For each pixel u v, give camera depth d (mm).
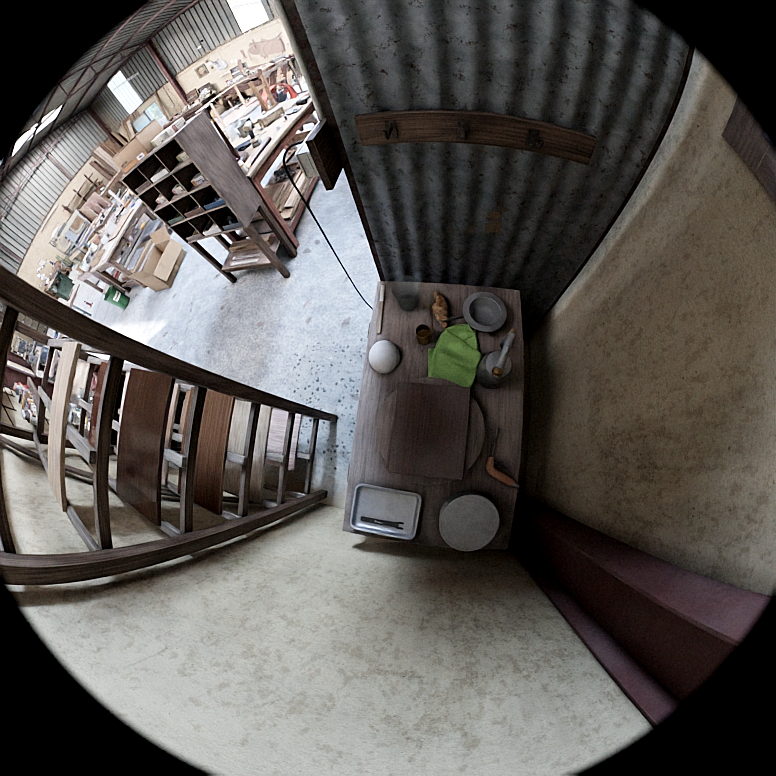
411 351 996
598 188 473
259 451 1096
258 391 838
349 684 240
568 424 950
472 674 269
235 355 1863
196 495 789
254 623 353
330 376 1702
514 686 211
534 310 1202
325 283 1904
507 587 628
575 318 945
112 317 2470
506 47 209
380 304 1058
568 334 1012
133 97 2662
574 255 769
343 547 903
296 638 346
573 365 955
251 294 1998
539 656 283
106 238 1834
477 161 523
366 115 414
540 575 661
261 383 1764
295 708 155
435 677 270
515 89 303
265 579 550
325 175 529
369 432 939
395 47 252
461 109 390
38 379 1032
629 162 354
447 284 1051
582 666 203
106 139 3453
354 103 401
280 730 96
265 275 2029
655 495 388
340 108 407
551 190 540
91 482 572
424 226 799
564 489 879
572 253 764
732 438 194
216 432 843
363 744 99
